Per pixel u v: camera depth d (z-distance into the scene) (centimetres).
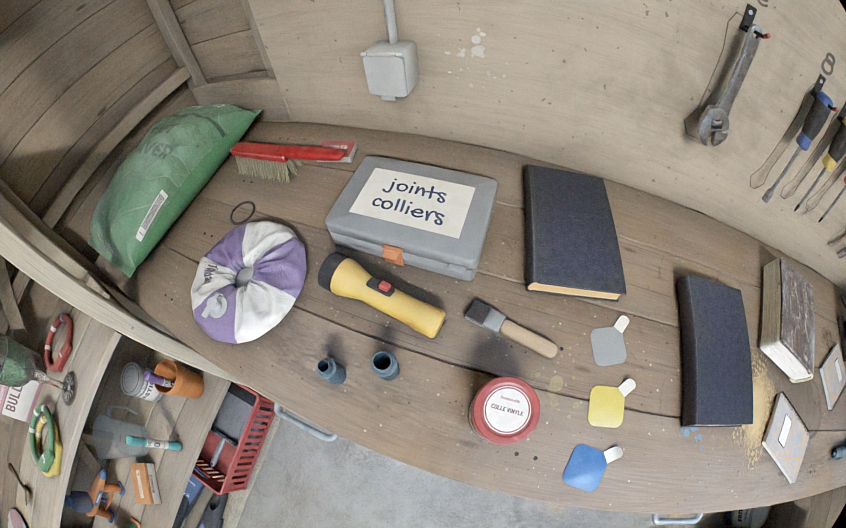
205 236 51.7
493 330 36.9
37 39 22.2
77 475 44.8
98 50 39.0
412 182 45.0
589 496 25.4
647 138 39.3
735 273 36.2
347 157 55.7
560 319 37.6
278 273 42.5
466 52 41.4
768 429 20.9
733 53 20.3
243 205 54.6
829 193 19.7
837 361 18.6
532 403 27.2
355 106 58.7
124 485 52.1
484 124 52.0
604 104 38.8
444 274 42.3
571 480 26.8
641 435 27.8
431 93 50.4
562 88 40.0
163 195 47.3
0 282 27.0
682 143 36.2
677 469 24.0
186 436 62.0
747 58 17.8
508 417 26.8
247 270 46.2
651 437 27.3
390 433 32.6
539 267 38.5
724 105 24.7
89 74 39.7
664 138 37.5
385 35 43.1
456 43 40.7
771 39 14.3
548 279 37.5
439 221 40.8
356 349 38.4
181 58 60.3
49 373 33.6
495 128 51.8
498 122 50.3
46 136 34.8
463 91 47.8
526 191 46.6
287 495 94.3
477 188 43.3
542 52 36.6
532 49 36.9
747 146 28.5
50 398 30.8
